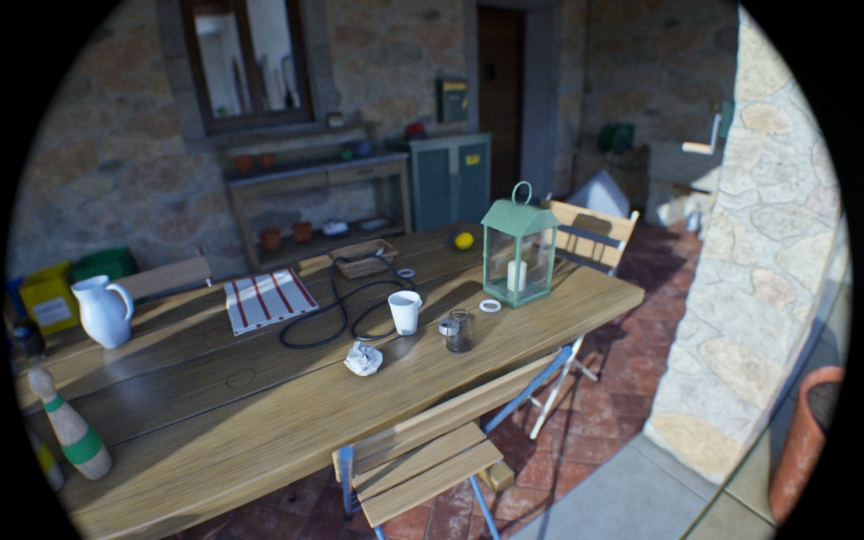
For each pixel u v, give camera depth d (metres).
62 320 2.163
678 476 1.265
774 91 0.765
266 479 0.557
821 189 0.737
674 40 3.269
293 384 0.741
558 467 1.361
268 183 2.425
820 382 1.043
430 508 1.253
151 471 0.555
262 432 0.632
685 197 3.651
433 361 0.782
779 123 0.781
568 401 1.658
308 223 2.970
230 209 2.860
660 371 1.780
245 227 2.447
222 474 0.554
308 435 0.623
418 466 0.885
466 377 0.732
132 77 2.172
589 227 1.414
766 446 1.308
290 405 0.689
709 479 1.228
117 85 2.137
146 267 2.673
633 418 1.536
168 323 0.985
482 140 3.298
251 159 2.601
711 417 1.173
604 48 3.932
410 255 1.322
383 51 2.997
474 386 0.746
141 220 2.539
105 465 0.540
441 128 3.566
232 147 2.696
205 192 2.717
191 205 2.698
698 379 1.188
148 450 0.594
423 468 0.881
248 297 1.084
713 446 1.187
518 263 0.890
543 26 3.851
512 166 4.808
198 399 0.710
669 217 3.617
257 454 0.589
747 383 1.039
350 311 0.988
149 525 0.473
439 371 0.752
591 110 4.357
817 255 0.790
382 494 0.823
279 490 1.334
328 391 0.718
